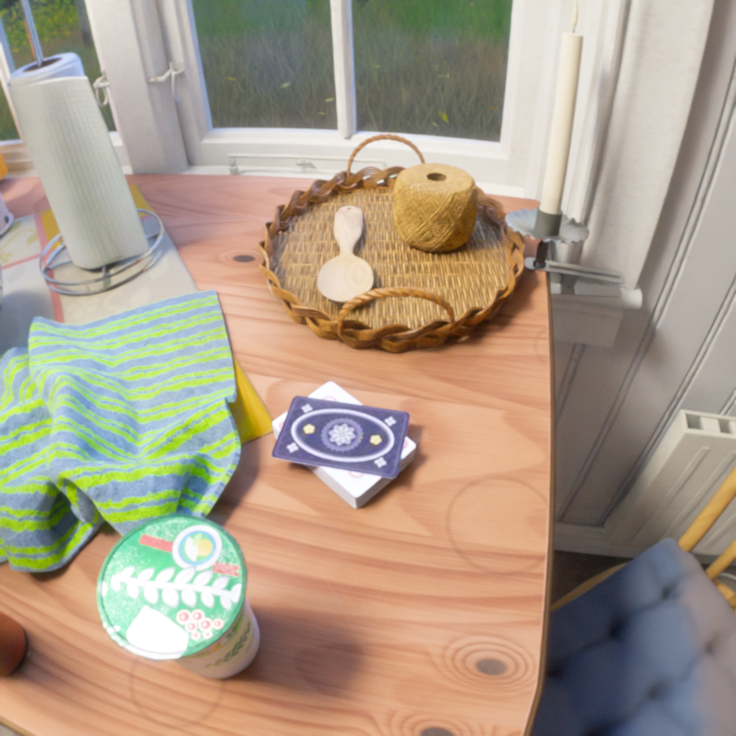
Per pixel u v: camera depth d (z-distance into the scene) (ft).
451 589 1.077
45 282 1.880
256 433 1.378
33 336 1.528
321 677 0.959
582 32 1.652
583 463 2.944
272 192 2.260
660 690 1.555
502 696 0.911
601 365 2.403
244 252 1.950
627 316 2.175
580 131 1.703
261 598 1.079
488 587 1.074
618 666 1.594
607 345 2.238
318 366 1.539
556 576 3.485
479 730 0.869
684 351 2.221
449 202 1.703
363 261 1.782
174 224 2.125
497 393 1.443
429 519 1.196
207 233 2.058
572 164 1.836
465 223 1.780
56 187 1.639
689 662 1.558
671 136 1.544
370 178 2.187
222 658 0.846
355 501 1.199
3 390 1.494
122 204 1.752
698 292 1.992
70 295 1.820
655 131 1.556
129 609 0.754
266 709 0.915
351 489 1.196
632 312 2.153
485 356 1.540
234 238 2.021
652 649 1.616
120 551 0.824
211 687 0.944
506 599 1.052
